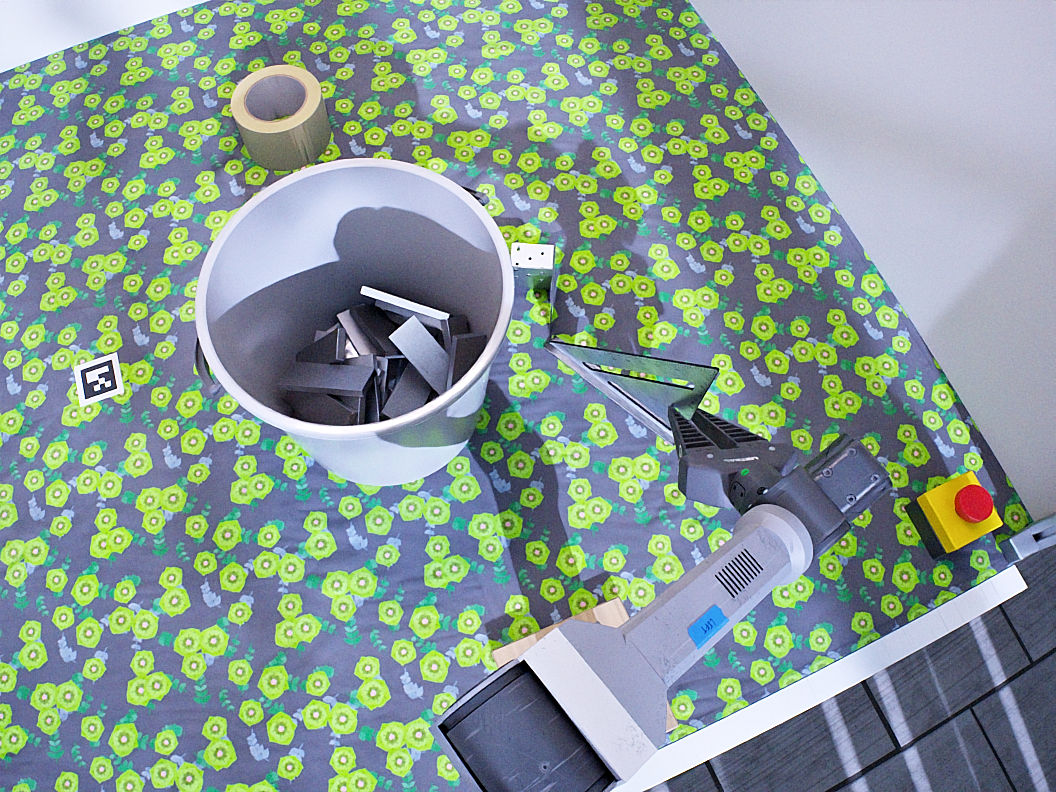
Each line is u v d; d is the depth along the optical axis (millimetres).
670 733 801
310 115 992
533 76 1123
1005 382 866
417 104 1098
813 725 1526
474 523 879
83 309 965
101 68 1118
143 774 769
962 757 1502
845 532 553
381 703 805
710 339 972
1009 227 782
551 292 990
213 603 837
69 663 807
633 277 1001
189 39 1140
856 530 886
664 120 1099
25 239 1003
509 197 1042
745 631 842
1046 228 736
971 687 1556
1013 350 838
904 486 907
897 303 1000
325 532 870
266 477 892
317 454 788
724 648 835
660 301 989
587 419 928
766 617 848
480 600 848
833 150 1011
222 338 725
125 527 865
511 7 1175
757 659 831
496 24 1161
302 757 782
